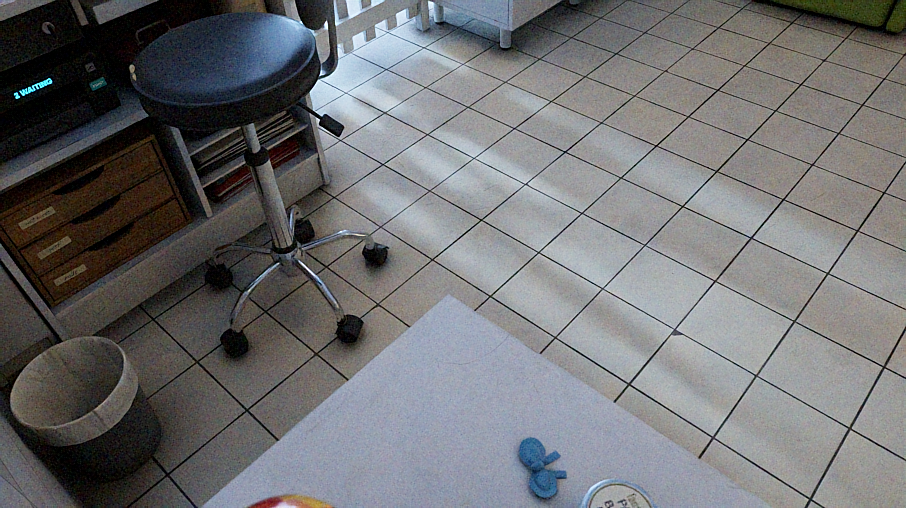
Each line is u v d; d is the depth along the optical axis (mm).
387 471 600
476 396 650
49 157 1411
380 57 2607
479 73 2490
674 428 1445
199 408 1537
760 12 2712
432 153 2164
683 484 579
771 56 2475
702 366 1551
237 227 1901
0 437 1017
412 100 2386
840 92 2292
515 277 1772
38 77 1367
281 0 1658
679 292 1709
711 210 1915
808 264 1754
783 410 1462
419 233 1907
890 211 1877
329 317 1707
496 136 2212
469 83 2446
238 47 1274
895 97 2256
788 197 1937
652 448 603
